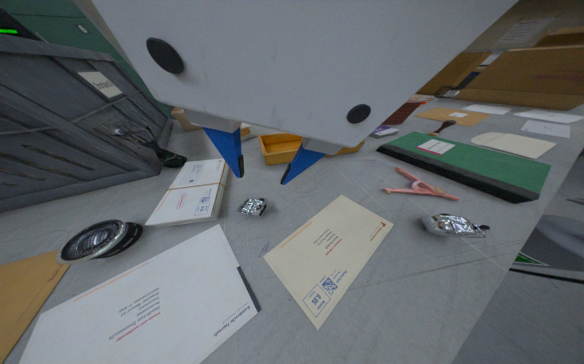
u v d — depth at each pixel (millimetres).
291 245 183
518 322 548
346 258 169
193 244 188
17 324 133
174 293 147
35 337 126
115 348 119
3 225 223
